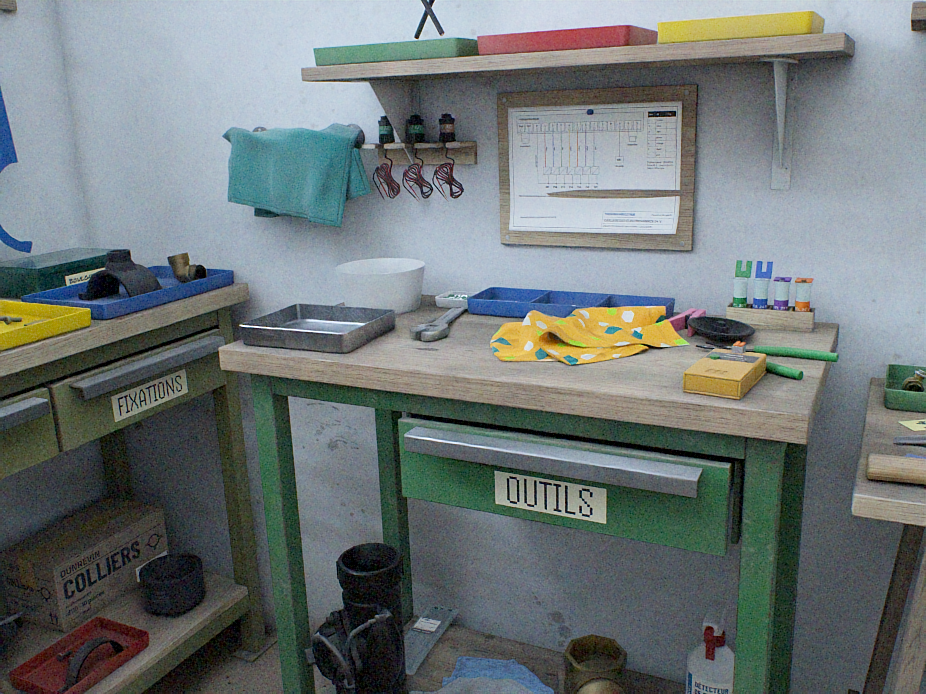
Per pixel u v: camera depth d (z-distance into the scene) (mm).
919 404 1165
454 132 1517
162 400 1647
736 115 1339
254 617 1982
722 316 1396
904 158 1253
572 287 1531
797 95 1294
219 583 1968
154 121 1863
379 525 1867
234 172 1685
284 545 1404
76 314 1452
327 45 1628
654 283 1463
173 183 1883
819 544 1450
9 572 1828
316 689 1876
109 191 1974
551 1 1422
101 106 1920
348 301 1500
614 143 1422
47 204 1932
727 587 1543
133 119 1888
